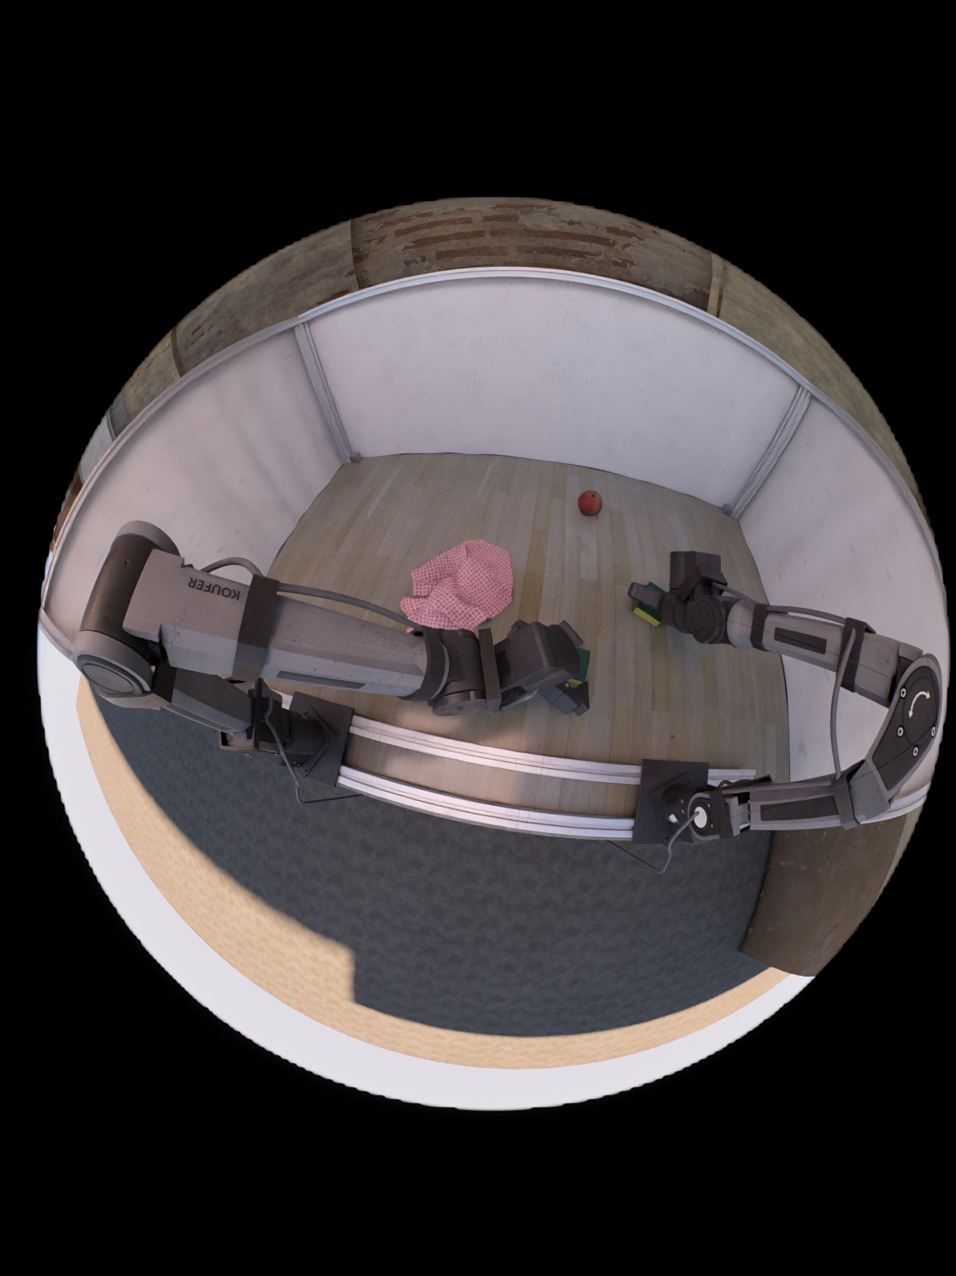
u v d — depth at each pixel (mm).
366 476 736
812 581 382
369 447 749
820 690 346
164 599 77
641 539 611
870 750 62
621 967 778
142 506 197
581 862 1050
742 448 473
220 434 310
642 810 364
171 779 1102
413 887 1013
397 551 603
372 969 791
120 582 53
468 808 387
